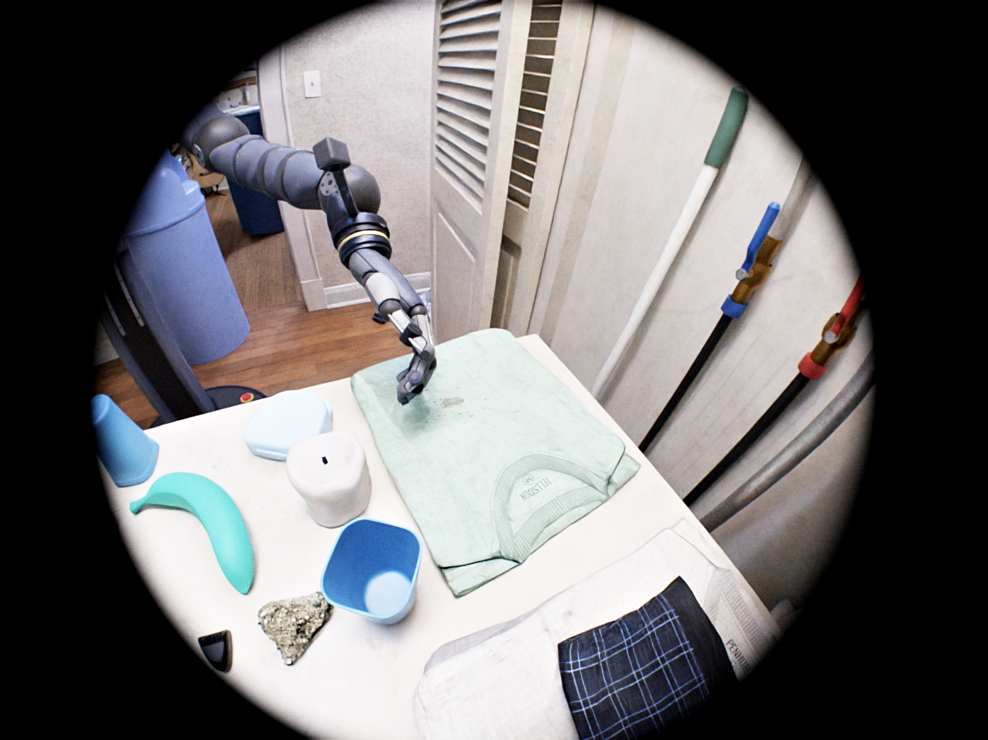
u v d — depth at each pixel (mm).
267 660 247
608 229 664
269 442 362
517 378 486
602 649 231
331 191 357
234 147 414
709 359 540
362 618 283
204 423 404
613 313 712
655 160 527
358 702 237
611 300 708
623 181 598
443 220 974
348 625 278
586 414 449
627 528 366
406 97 1538
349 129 1532
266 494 352
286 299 2134
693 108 438
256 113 2130
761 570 518
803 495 437
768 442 477
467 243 837
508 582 318
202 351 1627
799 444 301
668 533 323
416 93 1543
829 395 383
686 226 478
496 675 228
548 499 374
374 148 1641
